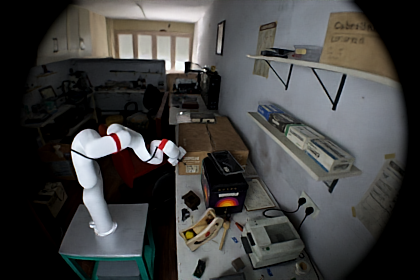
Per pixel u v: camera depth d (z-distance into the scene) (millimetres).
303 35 931
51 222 1399
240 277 696
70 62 3377
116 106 4321
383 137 539
